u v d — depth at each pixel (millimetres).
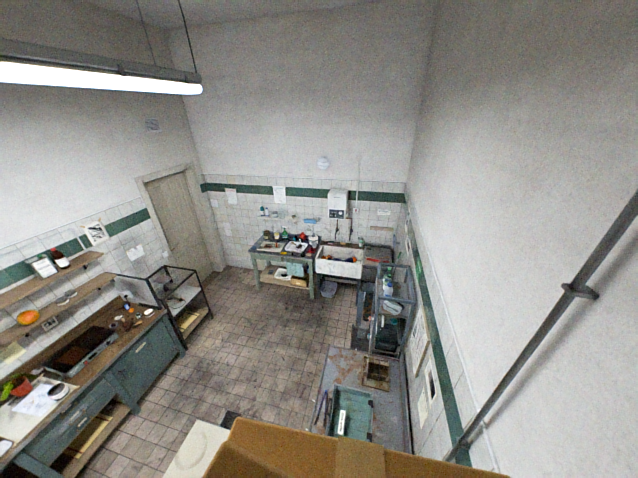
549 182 605
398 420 1723
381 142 3093
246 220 4304
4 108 1843
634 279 392
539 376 568
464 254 1077
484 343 827
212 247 4548
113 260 2758
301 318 3727
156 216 3241
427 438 1270
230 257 4902
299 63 2882
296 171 3593
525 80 758
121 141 2708
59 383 1932
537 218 634
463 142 1248
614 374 406
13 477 2049
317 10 2592
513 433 634
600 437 417
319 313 3809
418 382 1560
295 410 2590
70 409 1964
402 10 2423
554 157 598
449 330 1133
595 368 439
